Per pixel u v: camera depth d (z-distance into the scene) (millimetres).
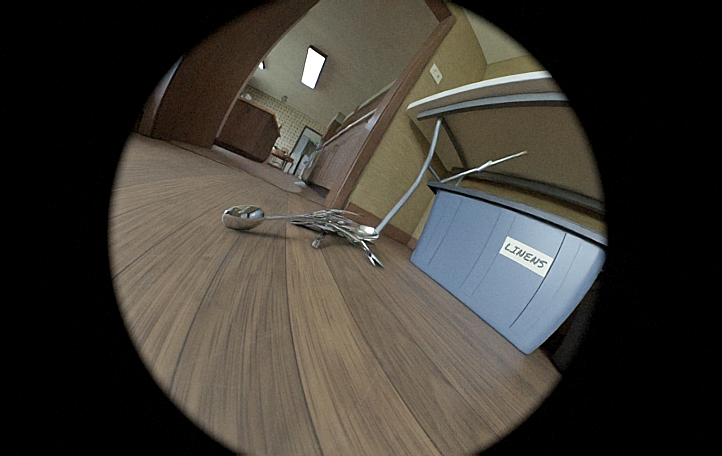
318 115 3917
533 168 353
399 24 673
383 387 59
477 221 328
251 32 281
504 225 261
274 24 341
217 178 239
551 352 203
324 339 78
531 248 199
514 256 231
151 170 90
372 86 1934
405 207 916
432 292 286
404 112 617
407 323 137
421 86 572
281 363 51
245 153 1771
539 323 145
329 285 140
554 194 314
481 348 134
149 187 71
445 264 387
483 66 647
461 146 592
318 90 2554
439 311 204
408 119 646
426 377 74
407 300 193
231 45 261
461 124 459
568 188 252
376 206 805
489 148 468
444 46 461
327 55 1436
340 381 55
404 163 765
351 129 1346
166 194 87
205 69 250
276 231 187
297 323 80
